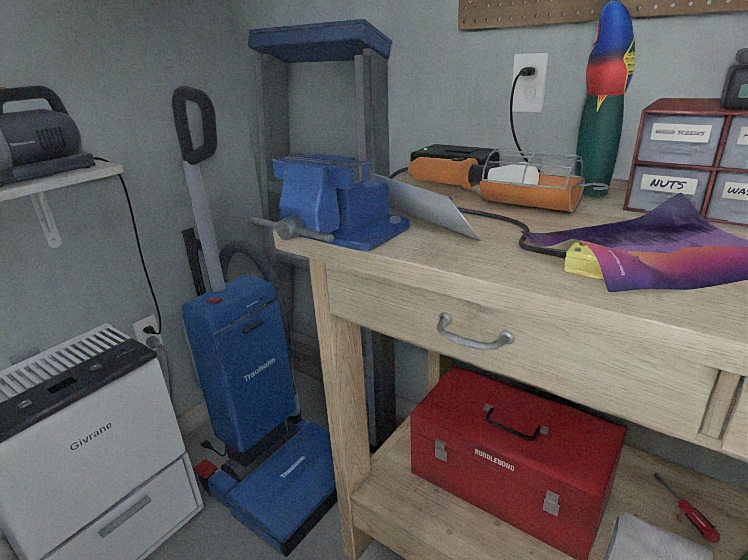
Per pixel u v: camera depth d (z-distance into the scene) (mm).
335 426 1009
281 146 1395
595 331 533
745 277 564
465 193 932
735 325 477
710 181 711
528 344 645
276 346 1290
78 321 1268
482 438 984
